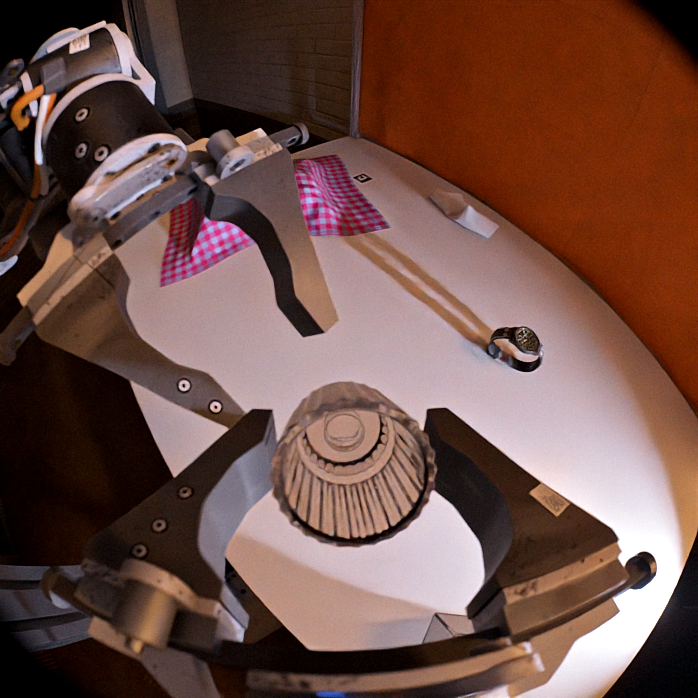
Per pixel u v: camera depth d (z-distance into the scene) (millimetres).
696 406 372
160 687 471
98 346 80
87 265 78
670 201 278
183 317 448
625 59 177
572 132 360
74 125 59
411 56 483
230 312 454
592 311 488
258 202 113
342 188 624
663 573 222
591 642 193
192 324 442
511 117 442
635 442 355
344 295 475
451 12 333
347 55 657
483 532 82
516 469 84
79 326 76
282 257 122
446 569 287
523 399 397
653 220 329
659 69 139
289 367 412
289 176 120
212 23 858
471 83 442
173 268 500
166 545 55
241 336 434
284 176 119
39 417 1002
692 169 205
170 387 93
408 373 414
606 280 489
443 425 109
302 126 131
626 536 278
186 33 1041
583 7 153
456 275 507
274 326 444
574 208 459
